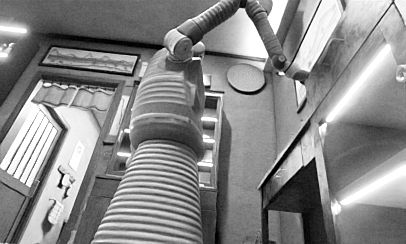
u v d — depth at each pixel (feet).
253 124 9.355
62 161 13.237
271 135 9.151
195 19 4.424
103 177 6.490
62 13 10.252
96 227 5.834
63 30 10.970
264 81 10.336
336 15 5.421
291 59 8.083
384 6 1.811
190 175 3.777
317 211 5.309
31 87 9.551
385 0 1.807
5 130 8.511
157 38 10.872
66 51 10.698
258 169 8.408
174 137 3.917
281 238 7.246
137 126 4.017
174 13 9.794
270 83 10.503
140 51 11.015
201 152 4.273
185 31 4.321
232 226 7.386
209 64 10.857
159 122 3.888
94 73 10.178
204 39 10.682
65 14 10.279
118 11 9.945
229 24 9.964
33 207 11.181
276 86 9.868
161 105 4.013
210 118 8.465
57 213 12.812
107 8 9.877
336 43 2.482
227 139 8.945
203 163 7.579
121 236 3.005
